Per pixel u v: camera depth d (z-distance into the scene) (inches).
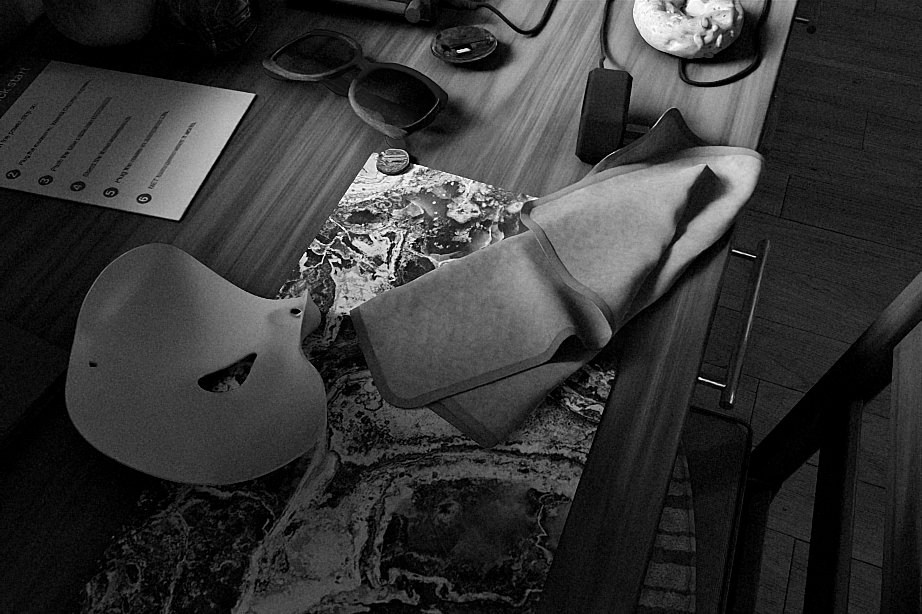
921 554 19.37
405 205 23.61
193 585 17.08
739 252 26.44
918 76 75.02
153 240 22.83
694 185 23.33
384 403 19.70
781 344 57.30
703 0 28.06
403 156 24.63
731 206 23.15
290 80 27.04
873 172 67.56
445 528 17.84
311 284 21.86
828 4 81.72
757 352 56.88
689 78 27.22
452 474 18.60
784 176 67.23
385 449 18.97
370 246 22.67
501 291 21.57
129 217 23.34
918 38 78.43
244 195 23.89
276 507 18.11
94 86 26.64
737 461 31.35
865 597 46.96
